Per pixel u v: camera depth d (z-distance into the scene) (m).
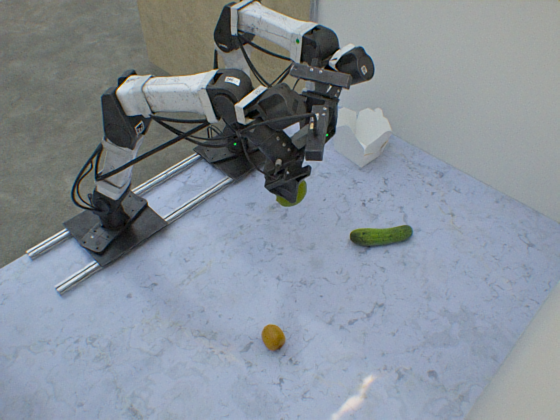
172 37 2.905
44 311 1.074
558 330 0.444
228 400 0.940
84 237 1.178
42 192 2.383
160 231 1.242
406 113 1.454
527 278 1.152
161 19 2.884
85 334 1.036
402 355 1.010
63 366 0.985
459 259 1.190
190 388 0.956
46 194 2.373
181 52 2.925
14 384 0.958
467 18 1.163
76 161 2.548
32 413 0.919
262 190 1.352
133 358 0.999
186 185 1.362
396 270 1.164
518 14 1.075
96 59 3.306
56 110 2.867
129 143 0.921
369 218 1.282
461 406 0.938
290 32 1.011
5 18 3.722
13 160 2.548
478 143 1.328
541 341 0.526
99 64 3.260
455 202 1.328
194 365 0.990
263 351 1.013
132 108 0.871
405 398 0.947
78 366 0.985
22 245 2.148
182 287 1.122
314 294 1.113
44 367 0.983
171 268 1.160
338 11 1.435
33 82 3.095
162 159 2.567
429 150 1.466
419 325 1.060
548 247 1.220
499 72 1.177
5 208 2.304
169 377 0.971
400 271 1.162
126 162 1.000
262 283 1.133
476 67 1.213
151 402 0.936
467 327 1.058
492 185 1.368
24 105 2.916
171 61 3.069
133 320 1.061
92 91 3.013
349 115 1.455
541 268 1.173
